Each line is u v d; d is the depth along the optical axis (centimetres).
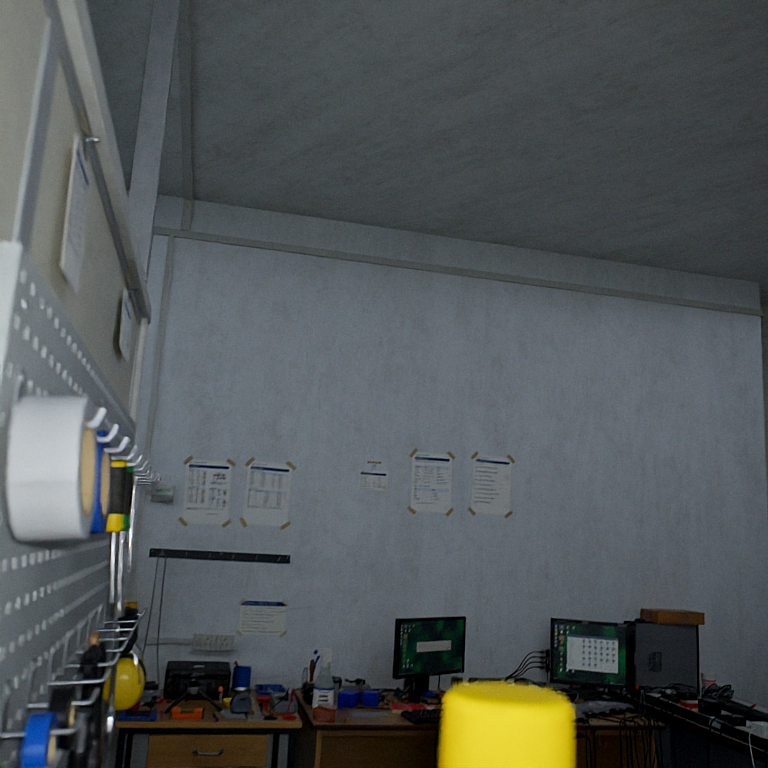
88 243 98.9
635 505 408.0
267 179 353.7
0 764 69.2
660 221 374.6
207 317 372.0
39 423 57.7
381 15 236.7
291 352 378.7
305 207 382.3
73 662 109.0
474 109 285.9
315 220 393.2
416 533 378.0
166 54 185.0
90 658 98.4
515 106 282.3
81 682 90.3
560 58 252.7
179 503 354.6
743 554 418.0
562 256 423.0
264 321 378.2
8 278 58.1
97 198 102.3
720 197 345.4
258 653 351.5
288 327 380.5
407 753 350.3
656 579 403.6
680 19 230.6
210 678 321.1
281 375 375.7
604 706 338.7
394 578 371.8
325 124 302.6
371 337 389.6
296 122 302.4
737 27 232.6
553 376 409.5
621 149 308.6
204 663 335.1
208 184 362.5
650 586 402.1
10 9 56.6
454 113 289.4
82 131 87.0
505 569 385.4
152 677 339.6
